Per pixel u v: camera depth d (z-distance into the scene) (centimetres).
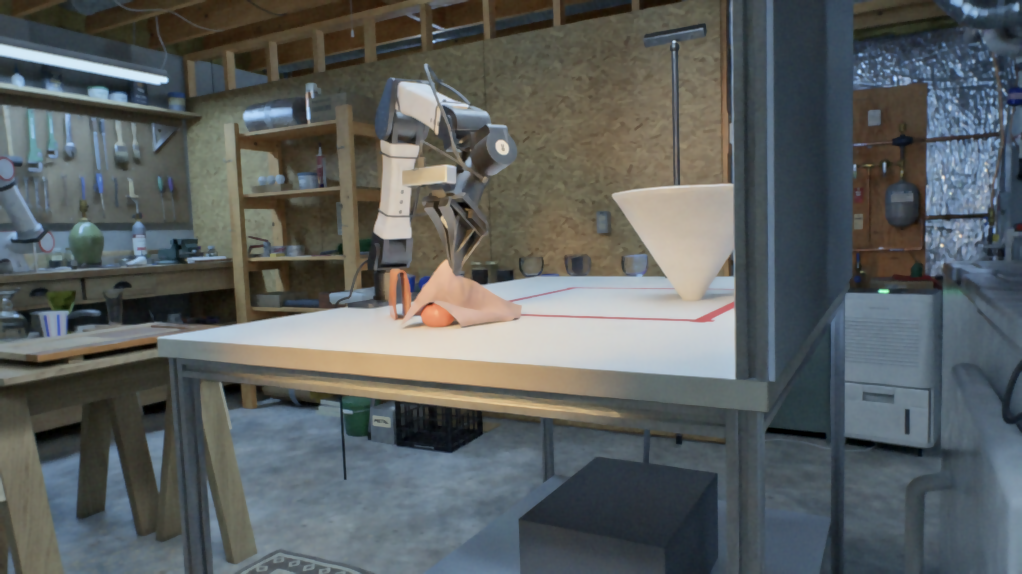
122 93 423.7
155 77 406.1
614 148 329.5
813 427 315.2
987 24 316.7
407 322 113.6
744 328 62.4
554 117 343.2
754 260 62.1
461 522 240.9
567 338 90.6
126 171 437.9
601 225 330.4
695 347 80.5
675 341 85.2
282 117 395.6
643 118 321.4
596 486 154.3
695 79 308.5
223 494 217.2
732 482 65.1
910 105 475.8
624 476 159.9
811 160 86.7
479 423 342.6
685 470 162.4
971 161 463.5
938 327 290.9
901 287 456.5
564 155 342.3
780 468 283.0
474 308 114.3
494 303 116.5
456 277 111.0
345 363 86.8
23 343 189.1
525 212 355.6
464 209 110.1
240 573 207.2
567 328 100.0
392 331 103.3
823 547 165.1
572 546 132.8
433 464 303.1
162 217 459.9
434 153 379.7
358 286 367.5
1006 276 109.3
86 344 182.0
